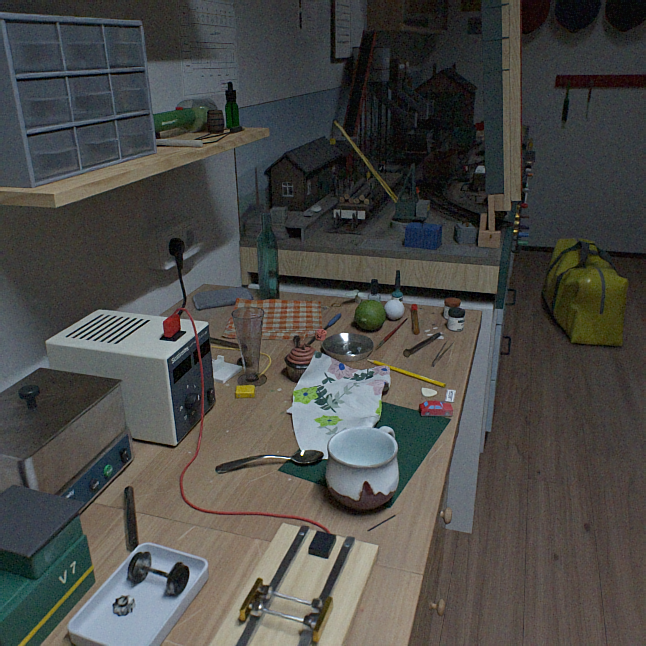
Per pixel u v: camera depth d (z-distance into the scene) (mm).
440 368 1152
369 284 1810
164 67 1336
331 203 1972
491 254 1609
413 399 1053
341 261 1700
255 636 618
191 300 1490
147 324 979
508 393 2664
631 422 2443
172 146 1138
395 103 2908
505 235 1771
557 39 3971
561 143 4185
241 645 600
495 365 2151
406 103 3166
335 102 2484
